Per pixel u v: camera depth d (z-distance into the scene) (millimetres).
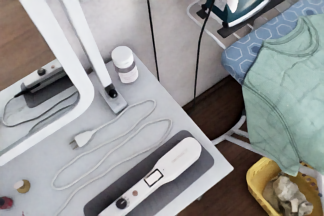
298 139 591
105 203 642
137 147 705
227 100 1608
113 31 774
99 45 782
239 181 1395
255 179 1390
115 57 704
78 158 700
